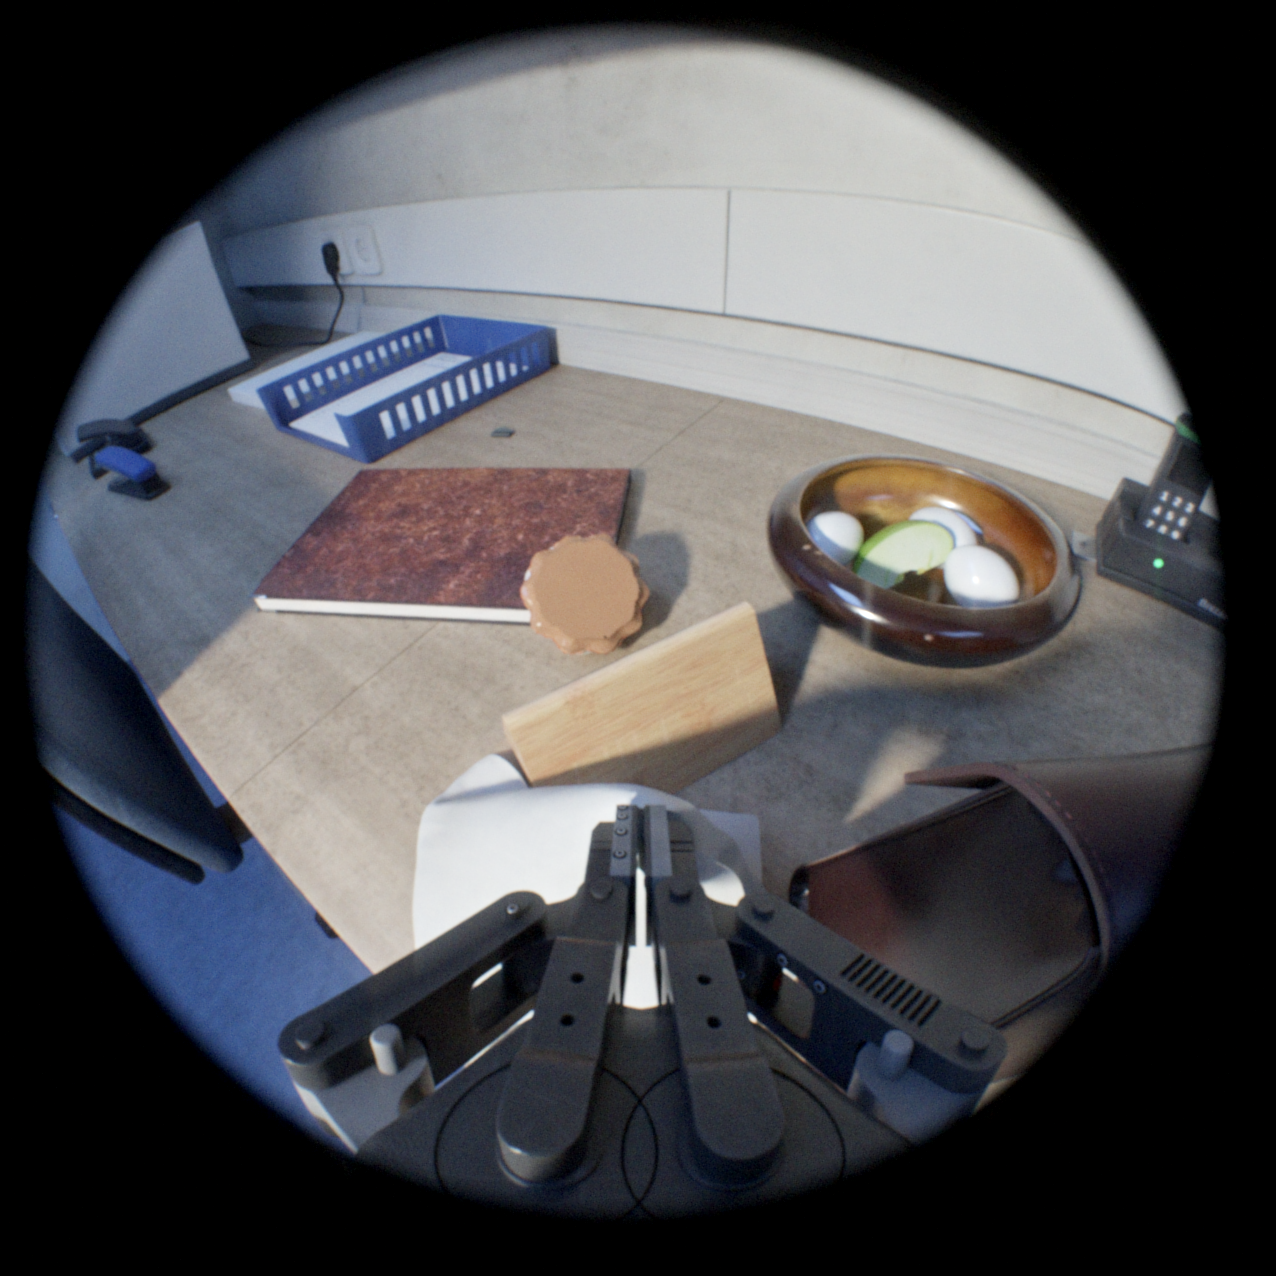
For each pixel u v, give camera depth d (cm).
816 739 31.5
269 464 63.4
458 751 32.4
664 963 9.7
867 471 41.9
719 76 45.3
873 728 31.8
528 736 25.4
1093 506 47.4
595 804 18.0
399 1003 8.6
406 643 39.3
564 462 57.7
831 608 30.3
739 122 47.8
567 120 56.9
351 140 75.5
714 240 53.5
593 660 37.0
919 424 55.8
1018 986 11.3
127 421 73.9
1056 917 11.1
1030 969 11.2
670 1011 8.8
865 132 42.3
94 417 74.6
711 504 50.1
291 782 31.2
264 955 87.8
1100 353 39.2
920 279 44.9
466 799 25.4
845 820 27.8
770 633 37.9
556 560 36.4
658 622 39.3
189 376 86.3
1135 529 36.7
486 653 38.1
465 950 10.0
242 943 89.2
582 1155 6.0
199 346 85.6
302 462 62.8
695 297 59.0
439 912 22.8
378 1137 6.2
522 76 55.3
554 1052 7.3
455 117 63.9
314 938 90.4
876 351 55.5
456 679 36.5
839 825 27.7
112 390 75.6
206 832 43.0
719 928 11.2
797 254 49.8
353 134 74.4
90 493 64.8
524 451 60.1
